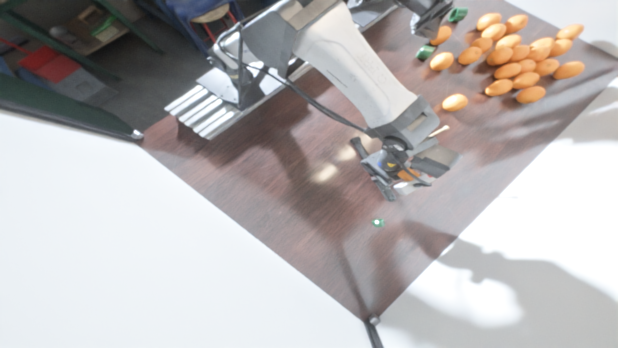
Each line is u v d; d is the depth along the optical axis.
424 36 0.514
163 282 0.229
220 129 0.542
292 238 0.498
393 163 0.363
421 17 0.457
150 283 0.218
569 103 0.587
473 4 0.663
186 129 0.557
